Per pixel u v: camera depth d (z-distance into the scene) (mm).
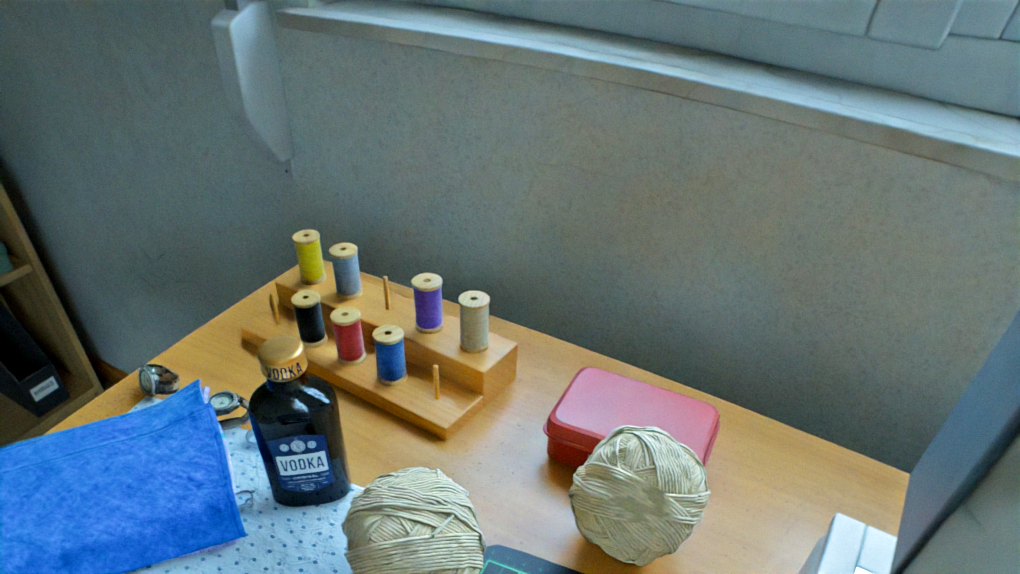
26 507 488
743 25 610
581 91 659
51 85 1089
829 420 761
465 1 732
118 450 531
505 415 610
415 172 835
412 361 632
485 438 590
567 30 681
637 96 633
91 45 973
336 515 527
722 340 770
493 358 598
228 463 552
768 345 742
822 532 527
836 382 725
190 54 885
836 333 688
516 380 644
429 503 428
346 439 585
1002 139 504
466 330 586
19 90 1147
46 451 531
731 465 575
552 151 721
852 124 527
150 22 882
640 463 444
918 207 566
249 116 818
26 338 1514
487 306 575
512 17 719
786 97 547
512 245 836
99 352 1728
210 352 668
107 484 506
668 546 460
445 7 750
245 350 670
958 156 501
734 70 598
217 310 1287
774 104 549
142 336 1531
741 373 785
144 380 618
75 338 1540
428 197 851
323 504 533
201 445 534
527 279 860
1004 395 230
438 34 663
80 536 470
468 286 920
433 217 869
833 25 557
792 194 619
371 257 977
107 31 936
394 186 867
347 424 598
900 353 663
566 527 525
